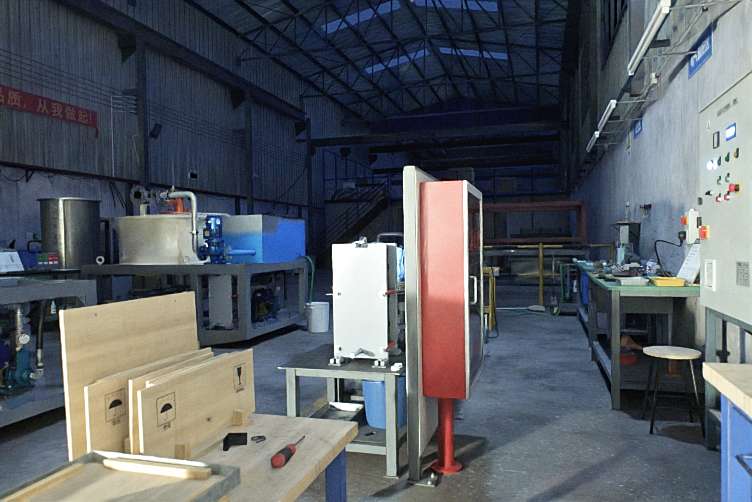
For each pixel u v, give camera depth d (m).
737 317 2.354
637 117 6.465
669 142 4.883
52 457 2.912
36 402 3.299
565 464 2.712
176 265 6.021
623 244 6.256
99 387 1.339
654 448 2.899
